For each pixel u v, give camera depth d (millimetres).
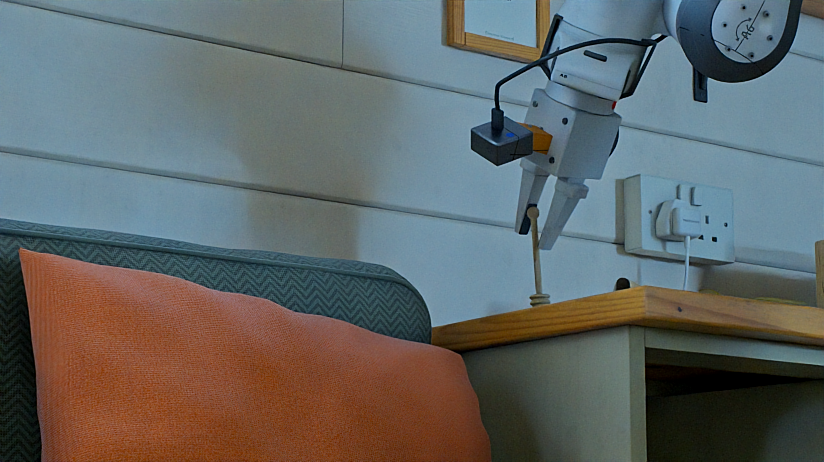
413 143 1767
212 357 1191
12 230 1270
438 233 1770
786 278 2066
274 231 1656
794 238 2084
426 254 1758
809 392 1627
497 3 1849
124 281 1224
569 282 1865
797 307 1454
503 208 1825
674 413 1782
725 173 2029
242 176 1644
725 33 1398
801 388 1636
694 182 1997
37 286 1213
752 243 2040
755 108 2076
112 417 1136
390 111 1756
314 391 1224
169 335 1190
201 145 1622
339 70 1728
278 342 1237
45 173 1525
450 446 1287
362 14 1753
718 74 1430
